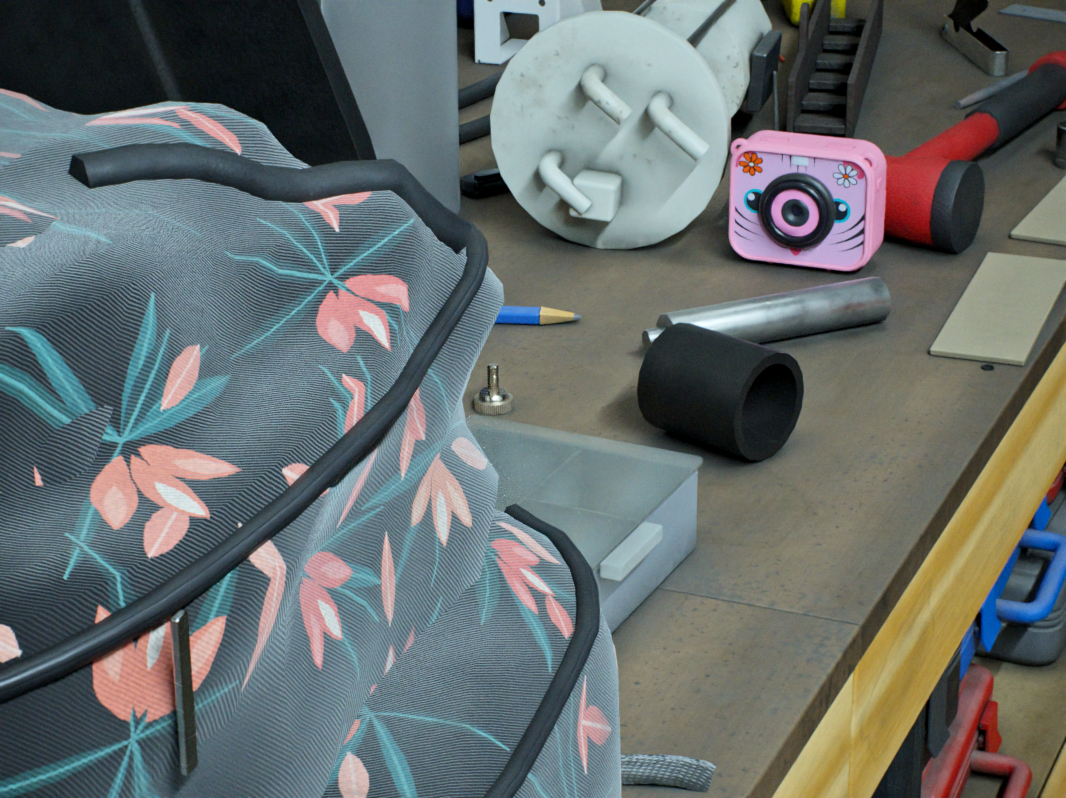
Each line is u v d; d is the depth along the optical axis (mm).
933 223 1526
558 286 1500
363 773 762
